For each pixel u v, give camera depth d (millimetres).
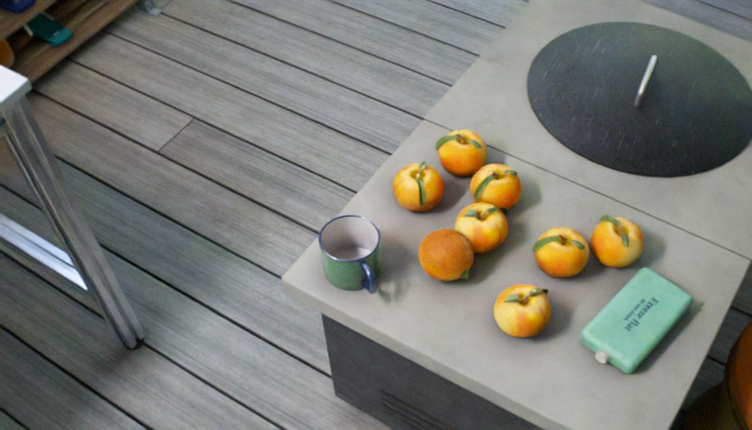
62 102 2231
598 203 1333
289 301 1820
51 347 1761
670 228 1298
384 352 1354
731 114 1435
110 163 2085
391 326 1206
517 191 1289
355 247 1290
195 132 2142
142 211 1986
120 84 2266
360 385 1524
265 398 1679
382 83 2232
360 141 2113
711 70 1505
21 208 2004
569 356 1167
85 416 1659
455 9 2422
